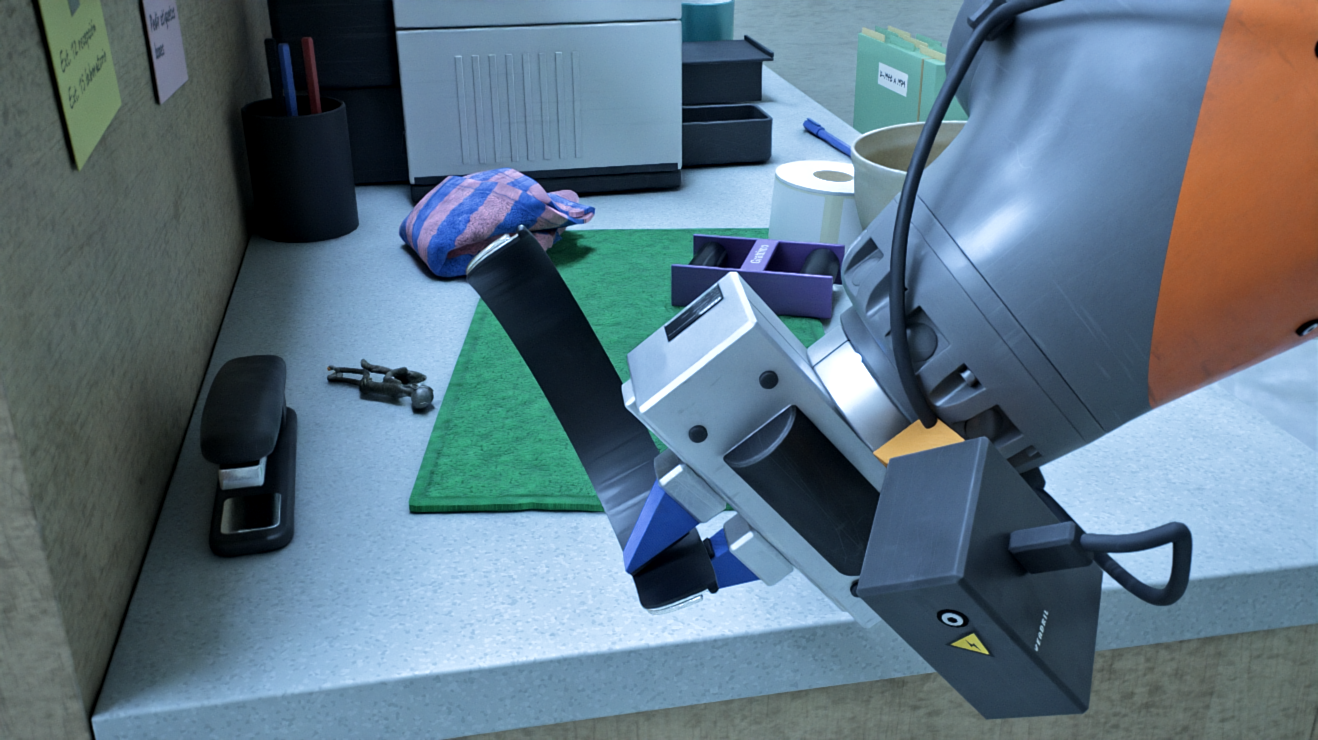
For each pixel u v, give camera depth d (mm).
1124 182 352
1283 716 633
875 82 2108
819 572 439
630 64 1084
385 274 942
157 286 675
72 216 527
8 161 454
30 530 453
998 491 329
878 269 392
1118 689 604
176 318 716
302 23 1084
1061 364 369
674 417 399
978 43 384
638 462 473
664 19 1076
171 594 563
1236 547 595
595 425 476
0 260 436
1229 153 341
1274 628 595
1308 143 335
